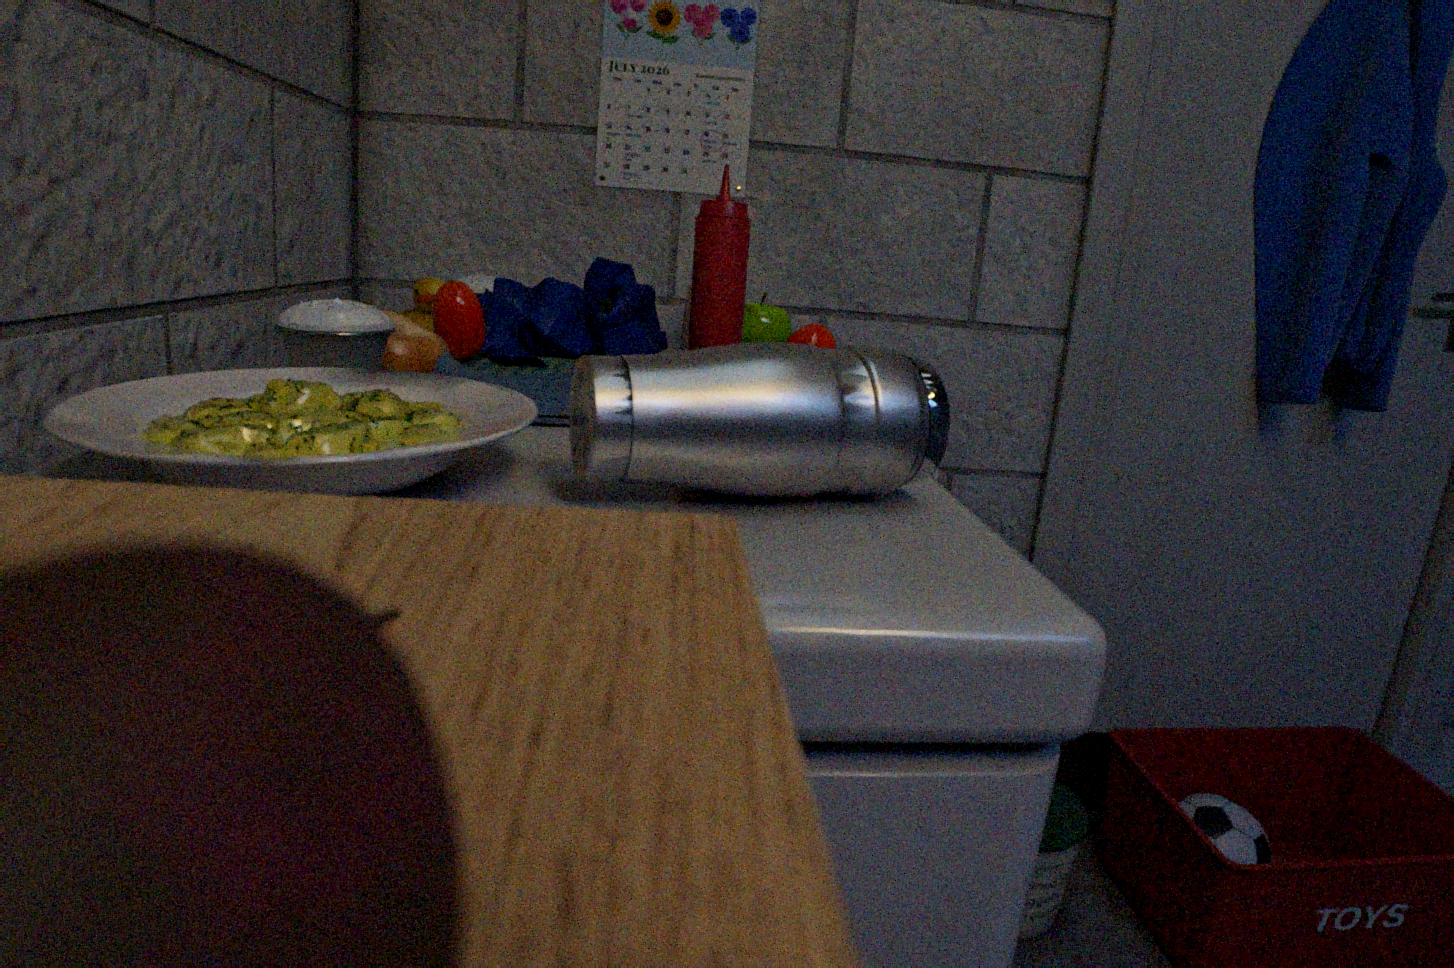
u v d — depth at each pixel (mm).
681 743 141
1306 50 1211
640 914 103
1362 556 1443
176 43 683
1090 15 1154
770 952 99
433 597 188
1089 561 1395
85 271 589
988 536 428
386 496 413
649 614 190
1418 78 1119
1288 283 1287
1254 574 1431
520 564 212
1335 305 1205
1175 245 1276
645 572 214
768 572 357
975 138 1183
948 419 455
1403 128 1128
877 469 444
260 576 61
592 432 392
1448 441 1403
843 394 430
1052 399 1288
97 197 595
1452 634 1449
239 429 380
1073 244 1232
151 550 58
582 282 1187
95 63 579
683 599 200
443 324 802
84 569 52
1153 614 1432
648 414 399
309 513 234
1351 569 1448
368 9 1074
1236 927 1120
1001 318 1250
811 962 98
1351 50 1185
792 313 1226
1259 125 1240
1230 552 1416
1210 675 1474
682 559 225
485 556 215
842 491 469
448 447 369
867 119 1165
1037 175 1206
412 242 1153
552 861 111
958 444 1293
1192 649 1457
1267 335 1313
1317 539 1426
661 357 420
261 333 886
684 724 147
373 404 447
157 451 335
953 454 1296
